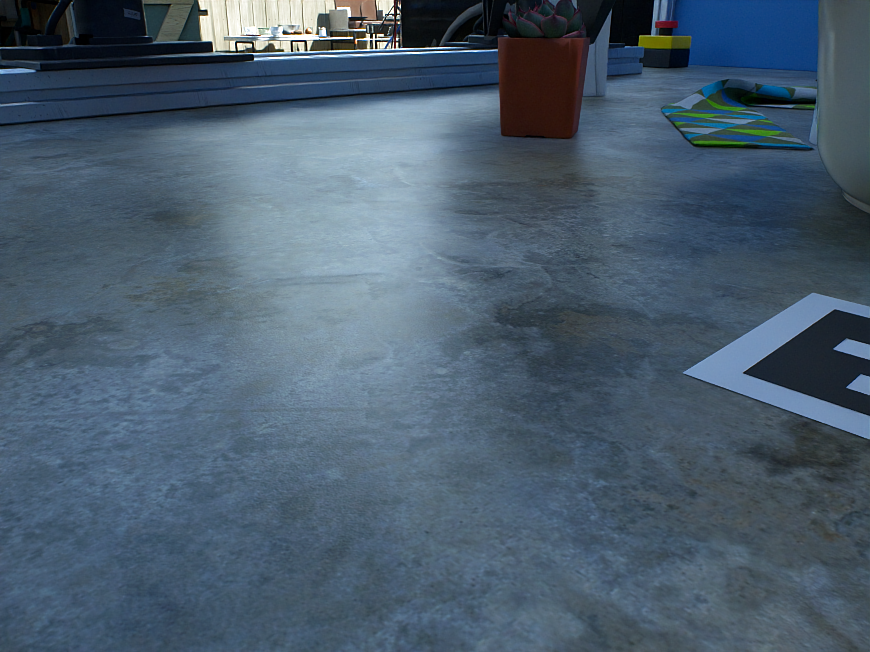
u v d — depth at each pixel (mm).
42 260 238
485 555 106
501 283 216
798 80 1026
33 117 575
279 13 7493
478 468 127
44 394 151
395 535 110
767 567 103
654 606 96
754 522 113
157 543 108
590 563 104
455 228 274
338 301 202
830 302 201
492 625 93
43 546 107
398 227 275
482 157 419
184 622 94
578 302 202
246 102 696
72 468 126
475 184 348
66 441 134
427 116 603
